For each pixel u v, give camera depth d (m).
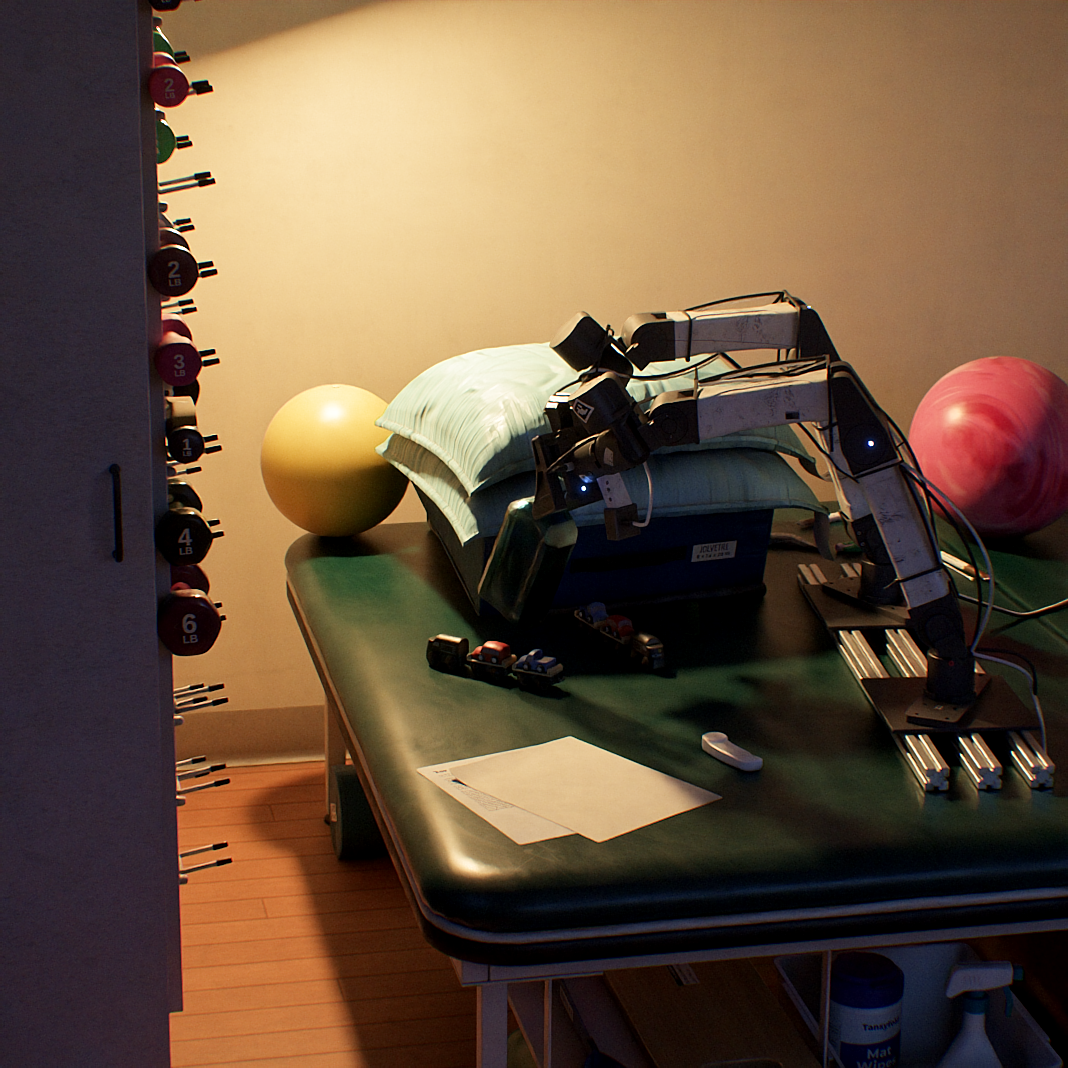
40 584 3.101
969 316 4.801
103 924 3.236
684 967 3.547
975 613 3.977
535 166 4.552
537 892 3.031
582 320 3.682
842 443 3.373
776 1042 3.346
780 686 3.663
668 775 3.340
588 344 3.685
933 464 4.246
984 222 4.757
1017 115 4.713
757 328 3.722
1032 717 3.447
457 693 3.619
